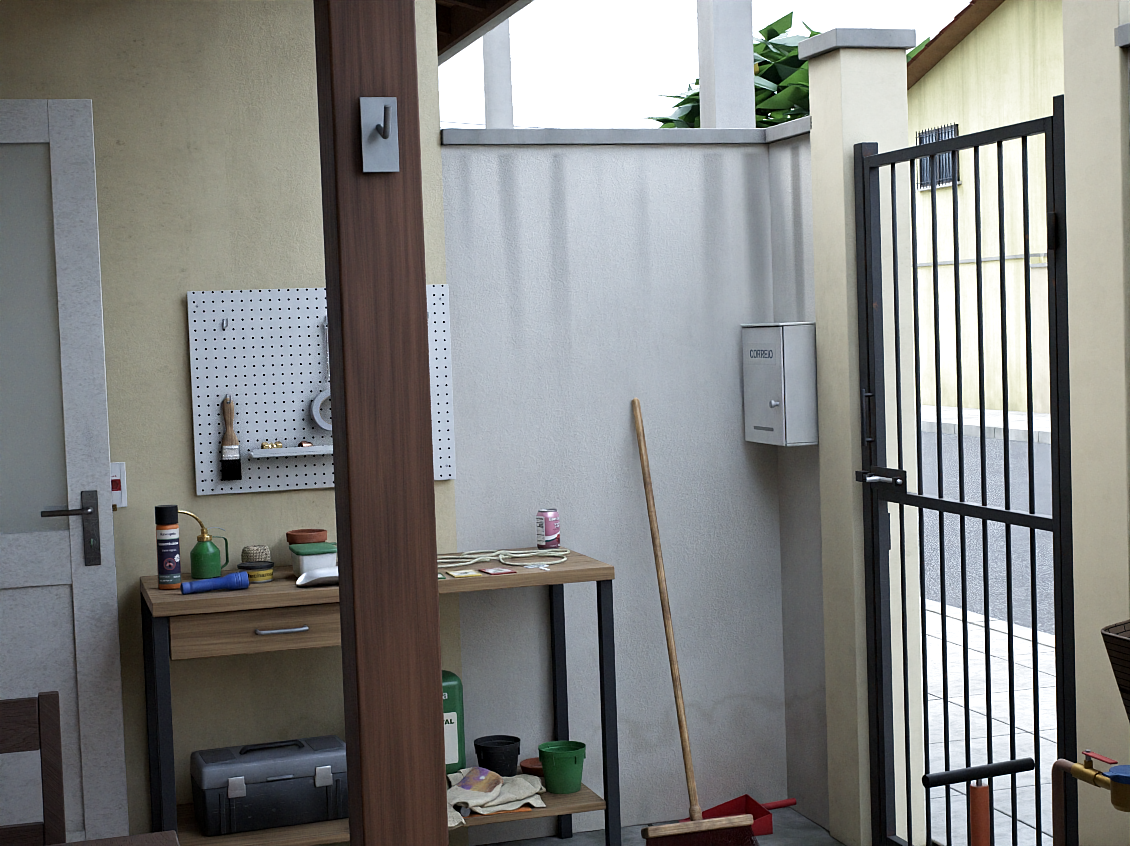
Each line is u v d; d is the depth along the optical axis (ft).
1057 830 12.109
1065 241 12.227
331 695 15.909
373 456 7.753
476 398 16.199
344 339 7.693
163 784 13.908
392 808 7.848
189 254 15.360
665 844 16.215
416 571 7.834
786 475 16.961
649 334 16.684
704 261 16.821
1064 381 12.326
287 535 15.350
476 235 16.132
